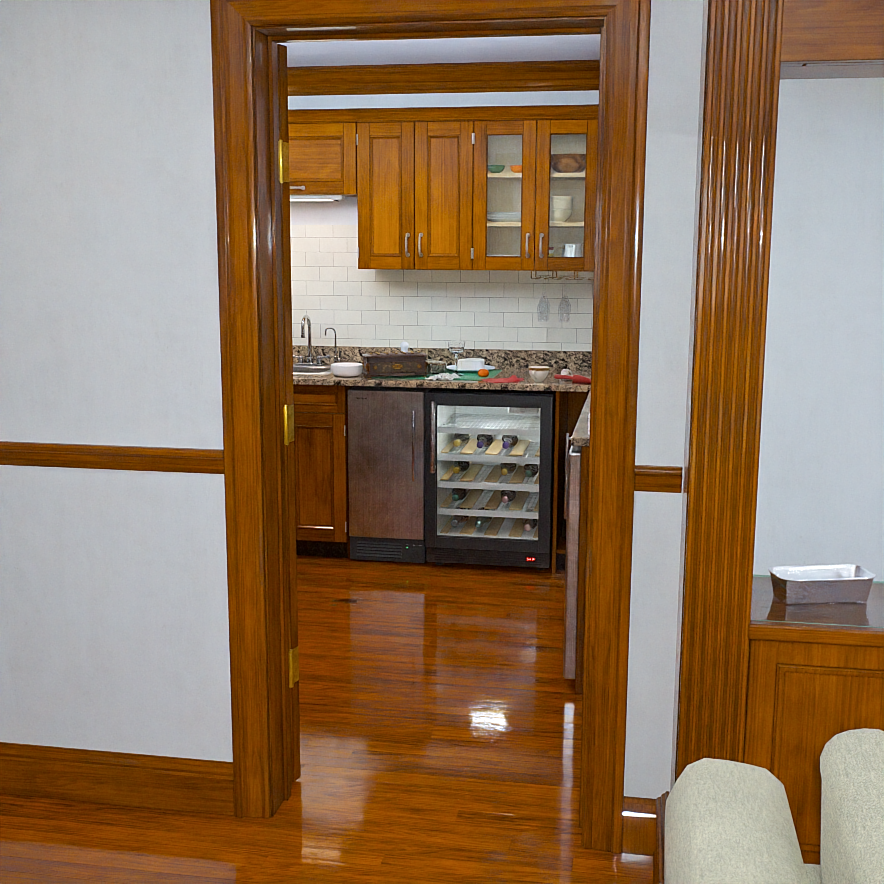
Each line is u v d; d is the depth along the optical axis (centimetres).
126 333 295.0
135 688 312.4
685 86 260.6
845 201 258.8
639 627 284.5
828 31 229.1
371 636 454.4
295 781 332.0
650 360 272.7
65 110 287.6
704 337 234.2
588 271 545.7
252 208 282.1
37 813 312.9
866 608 253.1
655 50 260.4
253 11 273.7
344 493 552.9
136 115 284.5
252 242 283.5
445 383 531.1
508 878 281.9
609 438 276.3
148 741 314.6
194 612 305.3
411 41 498.6
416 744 356.8
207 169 283.7
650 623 283.8
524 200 539.4
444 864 288.1
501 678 411.2
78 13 282.7
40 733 320.2
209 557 301.8
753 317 231.6
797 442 269.9
